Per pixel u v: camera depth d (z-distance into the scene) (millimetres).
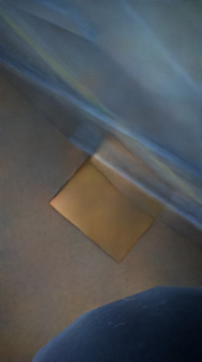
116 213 455
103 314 54
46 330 454
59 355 53
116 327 52
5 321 447
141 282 465
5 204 438
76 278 454
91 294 458
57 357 53
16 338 450
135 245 461
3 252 441
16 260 444
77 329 54
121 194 454
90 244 454
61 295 453
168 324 51
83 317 57
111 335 52
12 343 450
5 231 440
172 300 54
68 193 446
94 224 452
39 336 453
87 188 448
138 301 55
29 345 452
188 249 470
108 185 451
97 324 54
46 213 444
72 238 450
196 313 52
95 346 51
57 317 454
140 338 51
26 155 437
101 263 457
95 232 453
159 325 51
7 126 432
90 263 455
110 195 452
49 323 454
